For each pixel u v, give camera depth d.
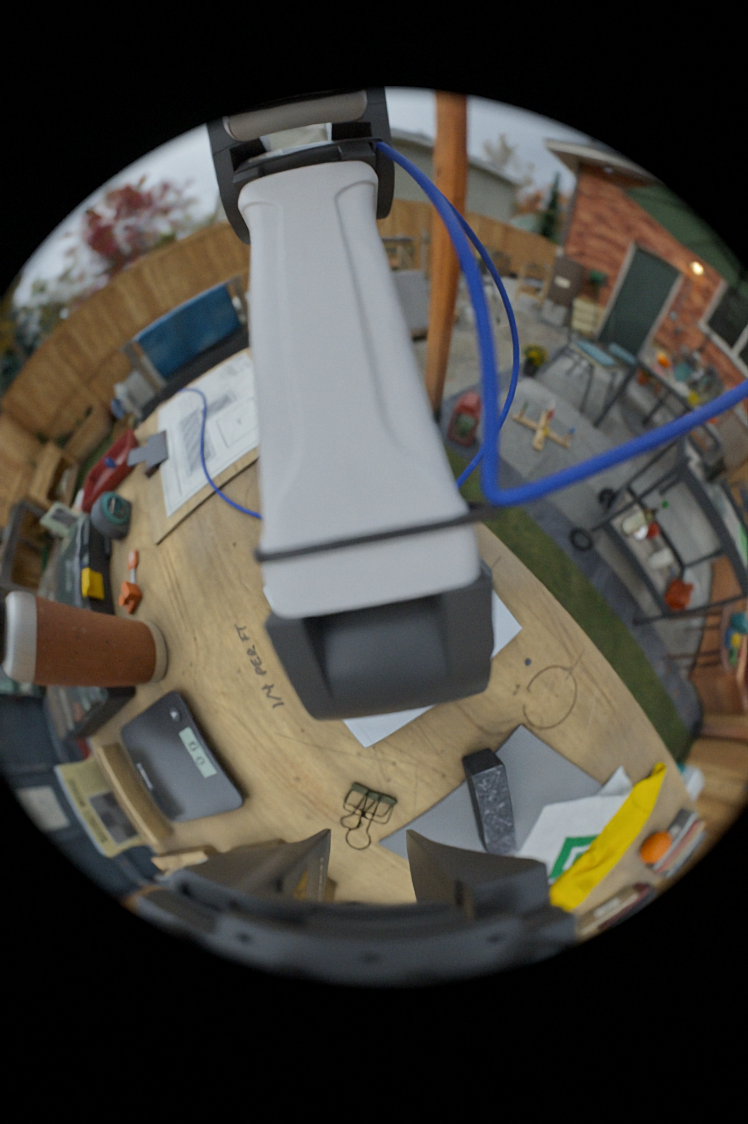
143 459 0.316
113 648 0.135
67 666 0.075
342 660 0.069
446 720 0.186
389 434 0.054
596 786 0.120
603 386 1.755
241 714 0.191
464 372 1.708
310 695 0.067
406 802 0.151
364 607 0.079
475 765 0.143
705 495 0.362
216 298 0.848
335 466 0.055
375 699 0.069
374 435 0.054
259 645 0.220
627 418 1.479
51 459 1.151
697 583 0.896
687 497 1.184
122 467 0.318
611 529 0.859
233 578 0.249
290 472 0.056
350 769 0.170
